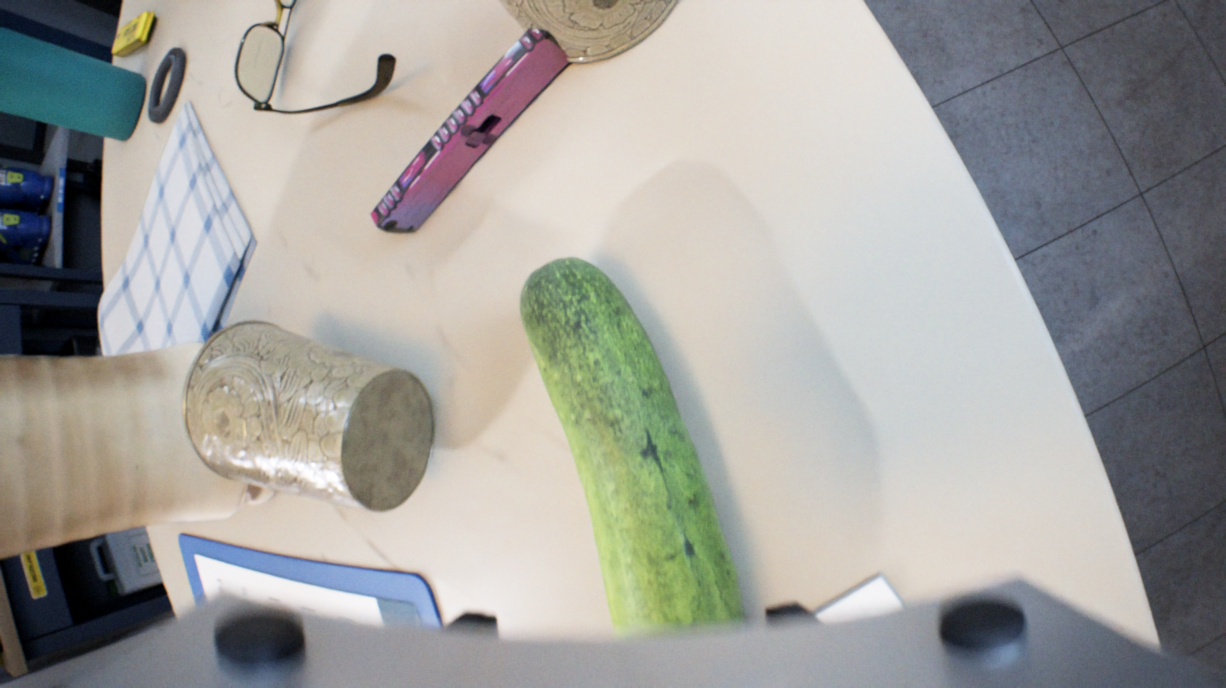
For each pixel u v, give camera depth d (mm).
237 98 294
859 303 180
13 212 782
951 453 166
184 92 325
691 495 157
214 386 165
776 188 192
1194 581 660
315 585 226
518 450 205
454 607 205
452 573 207
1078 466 154
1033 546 154
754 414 184
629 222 204
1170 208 766
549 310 166
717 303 192
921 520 165
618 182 207
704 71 204
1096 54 827
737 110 199
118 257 339
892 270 179
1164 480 711
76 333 1077
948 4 906
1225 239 730
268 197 268
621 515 149
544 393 205
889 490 170
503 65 197
